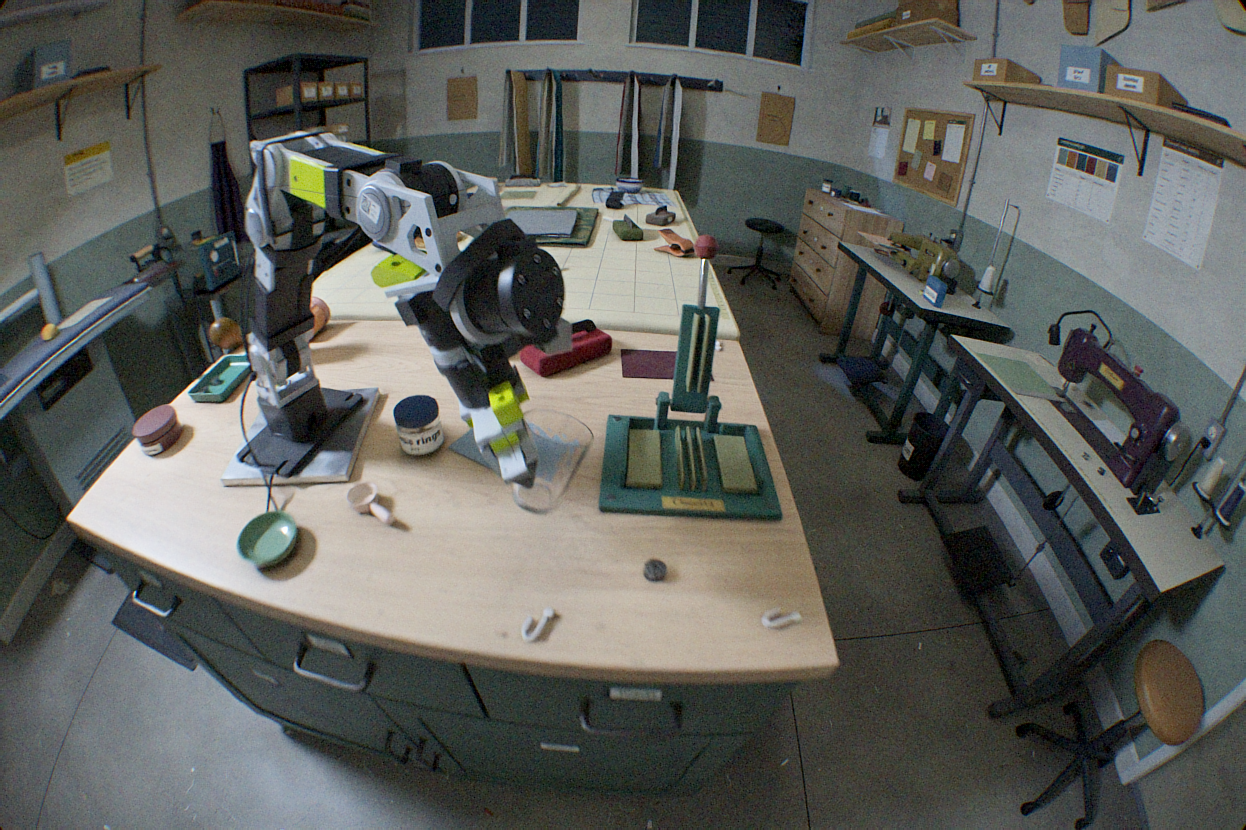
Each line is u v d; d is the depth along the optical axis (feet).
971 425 6.884
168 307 5.740
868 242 9.301
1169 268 2.730
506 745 2.224
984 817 2.523
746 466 2.141
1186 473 2.578
